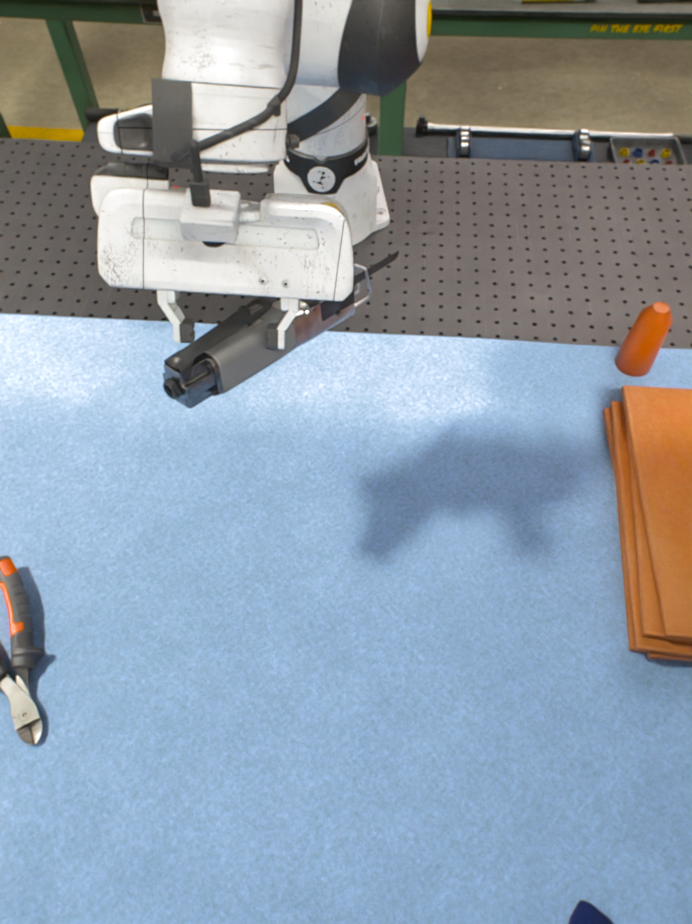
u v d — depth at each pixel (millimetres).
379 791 633
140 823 621
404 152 2246
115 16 1569
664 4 1460
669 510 732
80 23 3091
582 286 991
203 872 600
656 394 816
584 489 804
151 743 657
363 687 683
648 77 2825
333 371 904
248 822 620
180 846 611
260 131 494
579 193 1105
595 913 574
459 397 879
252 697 679
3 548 769
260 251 547
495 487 807
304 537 773
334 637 711
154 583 744
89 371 907
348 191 981
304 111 883
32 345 932
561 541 768
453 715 668
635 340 856
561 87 2795
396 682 686
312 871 600
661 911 584
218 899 590
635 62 2887
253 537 773
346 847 609
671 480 752
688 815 622
